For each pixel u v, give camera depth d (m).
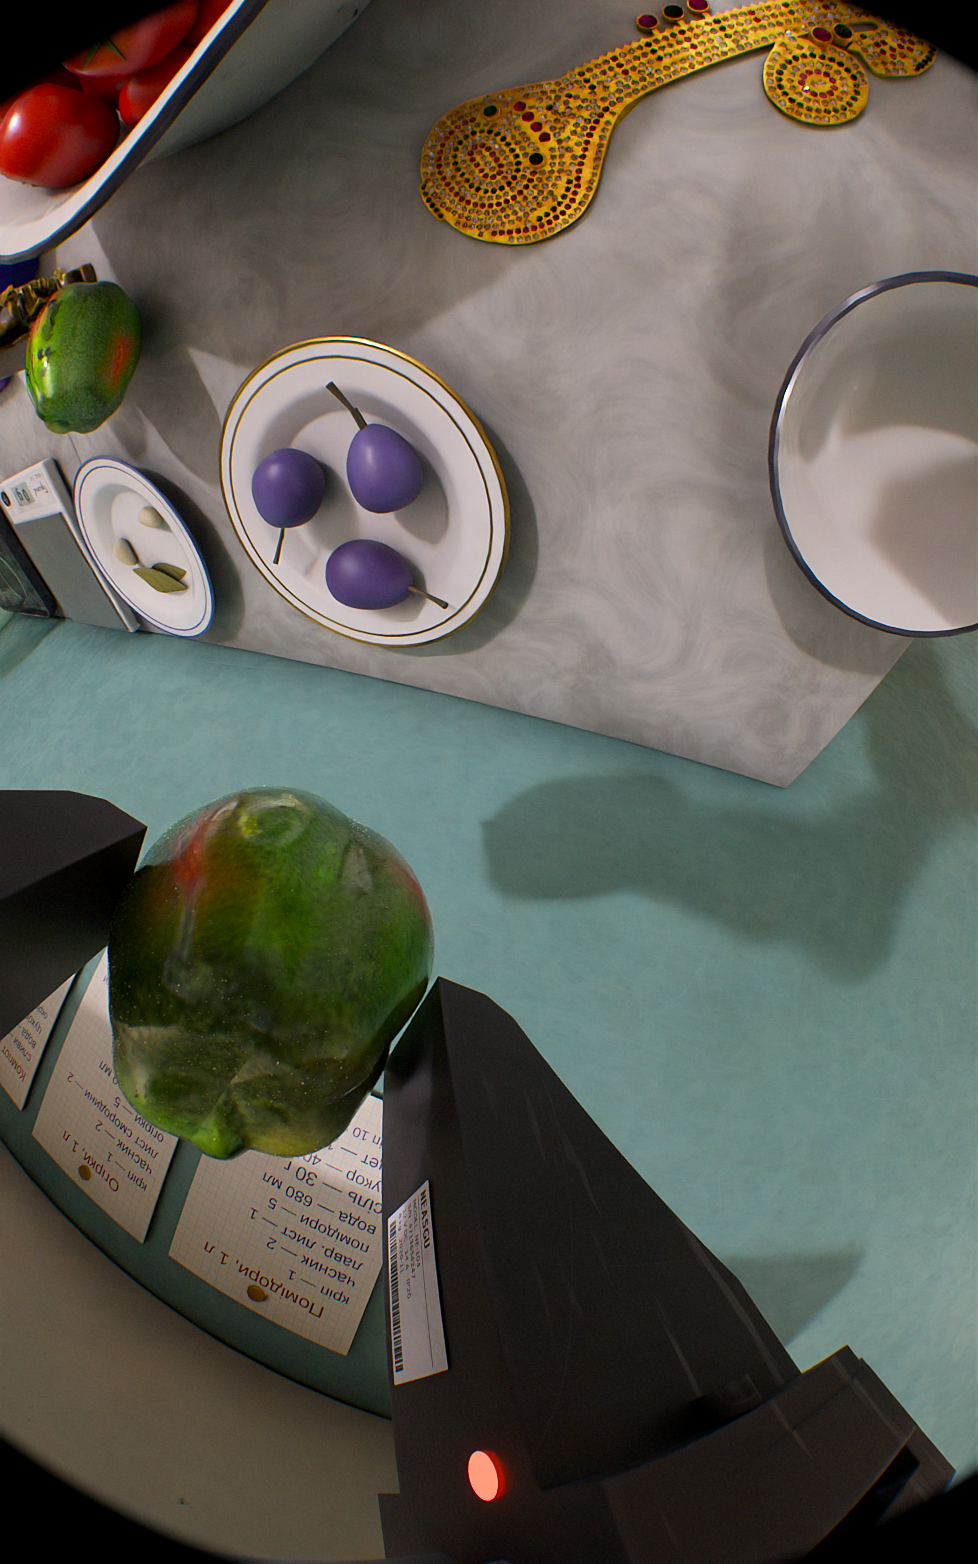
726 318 0.090
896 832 0.259
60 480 0.197
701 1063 0.181
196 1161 0.134
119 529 0.236
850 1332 0.072
